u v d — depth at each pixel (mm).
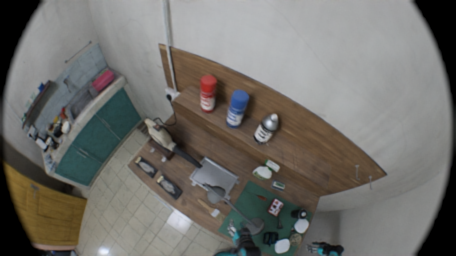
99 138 1308
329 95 409
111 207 1302
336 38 261
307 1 228
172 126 1120
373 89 275
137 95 1536
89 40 894
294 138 649
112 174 1537
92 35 891
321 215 1191
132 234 1195
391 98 235
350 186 633
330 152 566
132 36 703
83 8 507
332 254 384
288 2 260
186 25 488
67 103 992
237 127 664
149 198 1497
